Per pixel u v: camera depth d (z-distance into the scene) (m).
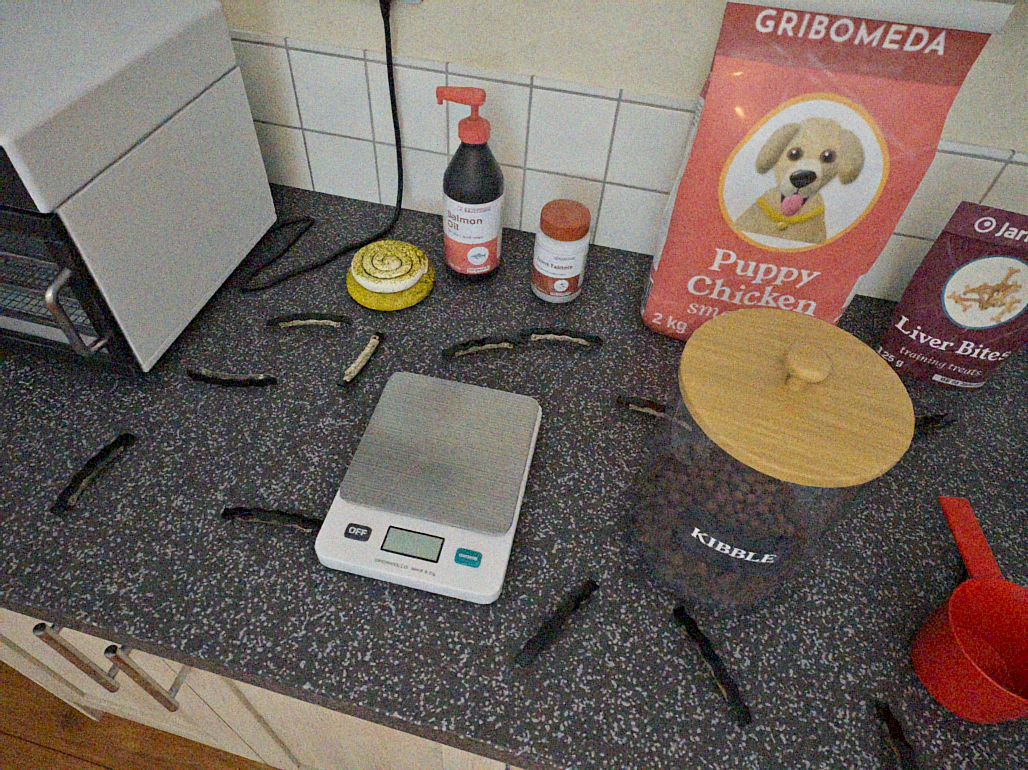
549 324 0.755
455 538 0.546
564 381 0.697
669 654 0.512
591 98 0.722
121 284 0.602
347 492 0.562
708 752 0.467
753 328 0.468
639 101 0.711
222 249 0.743
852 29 0.525
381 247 0.785
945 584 0.560
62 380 0.671
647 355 0.728
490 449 0.598
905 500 0.615
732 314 0.477
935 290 0.660
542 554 0.564
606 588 0.546
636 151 0.753
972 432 0.673
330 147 0.856
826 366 0.410
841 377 0.439
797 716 0.486
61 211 0.522
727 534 0.453
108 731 1.277
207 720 0.943
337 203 0.897
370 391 0.677
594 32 0.679
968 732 0.483
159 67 0.589
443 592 0.528
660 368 0.715
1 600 0.531
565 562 0.560
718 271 0.666
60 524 0.564
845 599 0.548
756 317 0.476
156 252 0.638
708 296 0.694
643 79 0.700
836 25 0.526
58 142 0.505
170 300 0.674
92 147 0.537
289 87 0.808
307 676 0.490
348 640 0.509
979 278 0.639
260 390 0.672
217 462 0.612
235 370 0.689
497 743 0.466
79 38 0.577
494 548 0.541
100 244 0.568
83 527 0.563
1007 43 0.596
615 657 0.509
